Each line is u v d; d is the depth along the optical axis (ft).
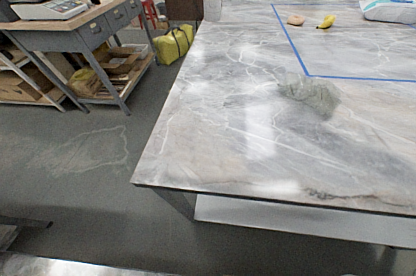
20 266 1.830
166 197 1.308
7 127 4.995
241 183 0.887
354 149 1.015
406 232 2.419
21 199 3.566
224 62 1.770
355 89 1.414
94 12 3.477
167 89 6.124
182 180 0.905
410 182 0.873
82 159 4.200
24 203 3.510
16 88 4.674
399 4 2.307
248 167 0.949
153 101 5.678
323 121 1.175
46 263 1.843
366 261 2.776
